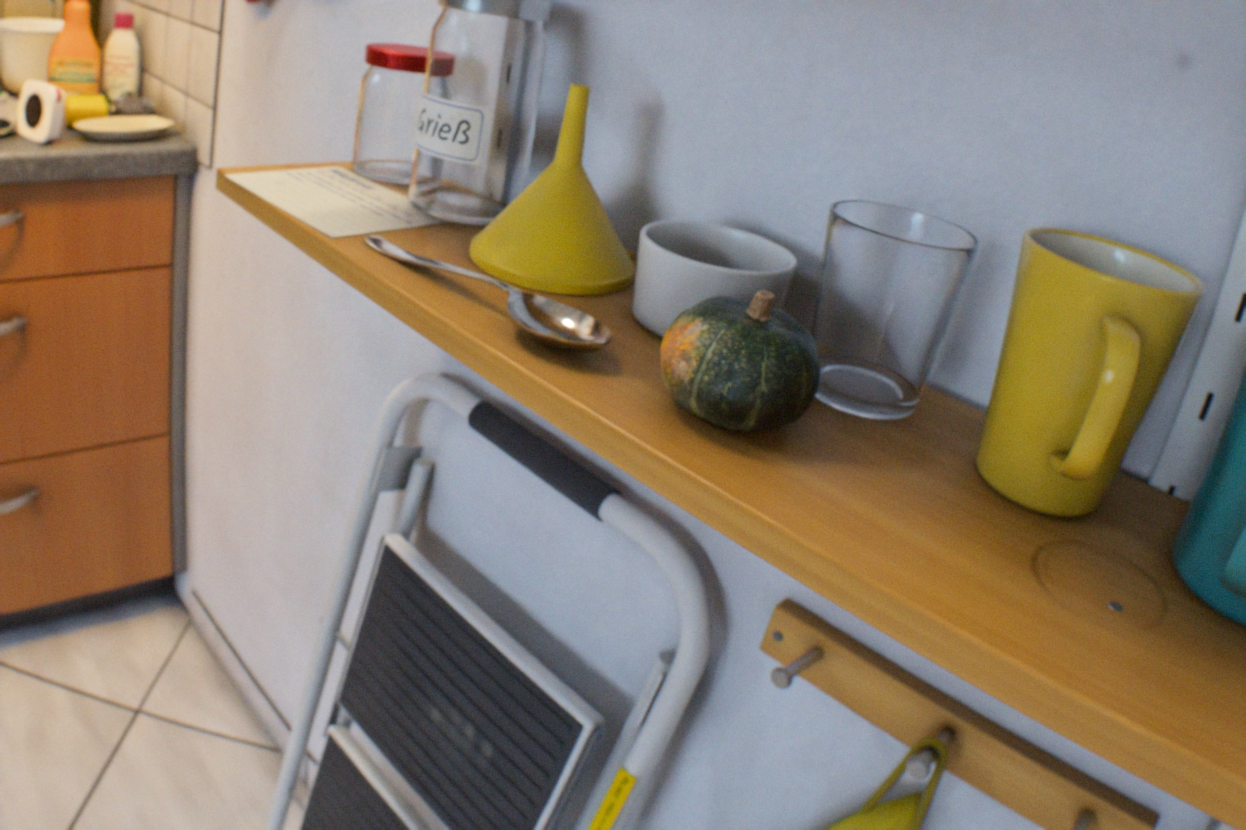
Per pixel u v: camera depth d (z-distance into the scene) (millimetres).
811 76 508
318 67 956
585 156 657
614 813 555
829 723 499
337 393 964
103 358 1232
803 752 513
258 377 1123
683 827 594
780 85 525
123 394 1267
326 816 805
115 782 1059
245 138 1110
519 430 691
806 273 517
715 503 330
